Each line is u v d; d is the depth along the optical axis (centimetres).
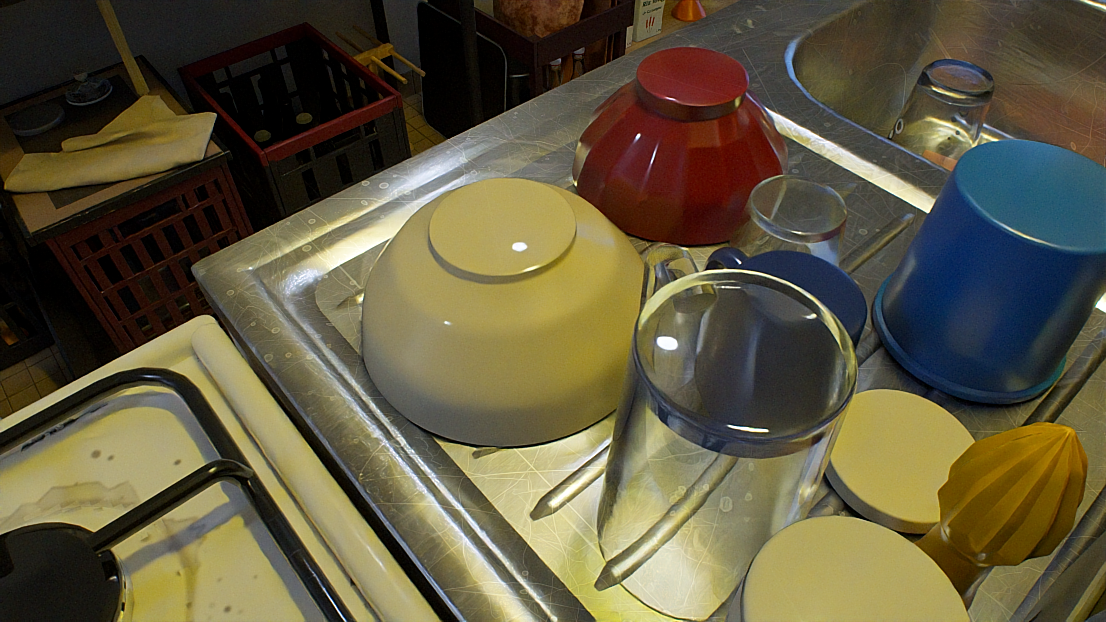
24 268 138.9
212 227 167.8
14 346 146.2
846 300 35.2
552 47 159.3
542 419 35.6
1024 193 33.5
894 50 74.9
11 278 158.2
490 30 164.8
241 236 136.6
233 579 33.3
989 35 74.1
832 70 68.8
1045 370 36.7
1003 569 32.0
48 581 30.8
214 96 161.8
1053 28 69.9
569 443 36.7
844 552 23.4
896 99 79.4
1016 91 74.9
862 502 33.1
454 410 35.4
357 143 145.7
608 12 164.5
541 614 30.5
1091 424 36.9
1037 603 29.6
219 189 139.7
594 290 35.6
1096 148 71.5
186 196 124.9
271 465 37.3
